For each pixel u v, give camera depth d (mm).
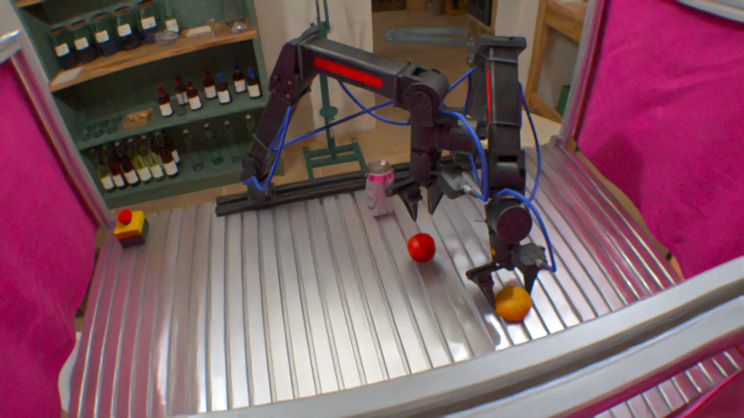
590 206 957
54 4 1696
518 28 2463
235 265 886
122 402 652
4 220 600
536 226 936
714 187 671
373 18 4578
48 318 665
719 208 665
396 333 762
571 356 127
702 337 122
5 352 539
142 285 855
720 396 157
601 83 962
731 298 139
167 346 743
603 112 980
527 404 116
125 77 2107
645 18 737
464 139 648
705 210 705
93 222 976
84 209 937
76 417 622
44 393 599
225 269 890
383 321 769
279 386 682
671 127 762
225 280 869
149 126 2062
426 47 3834
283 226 965
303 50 659
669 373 132
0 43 569
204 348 740
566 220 932
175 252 922
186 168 2433
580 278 804
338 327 765
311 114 2608
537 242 885
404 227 942
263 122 811
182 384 685
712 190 677
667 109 762
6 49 590
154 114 2159
